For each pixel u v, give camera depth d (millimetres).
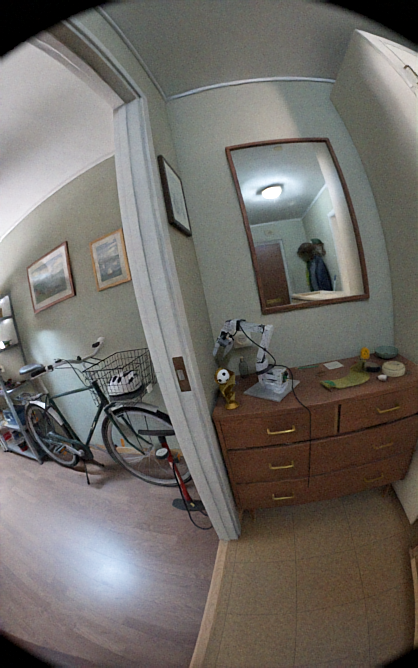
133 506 1194
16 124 393
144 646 252
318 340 1003
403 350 843
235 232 931
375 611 245
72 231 1339
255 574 657
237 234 933
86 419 1805
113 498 1266
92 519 1052
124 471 1568
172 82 587
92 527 982
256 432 760
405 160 420
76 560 699
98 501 1227
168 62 423
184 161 856
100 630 284
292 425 731
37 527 871
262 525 948
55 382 1761
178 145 830
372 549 572
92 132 814
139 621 396
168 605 510
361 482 765
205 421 719
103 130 839
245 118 734
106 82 279
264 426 748
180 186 805
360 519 774
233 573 682
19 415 1588
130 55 285
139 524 1040
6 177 751
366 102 385
